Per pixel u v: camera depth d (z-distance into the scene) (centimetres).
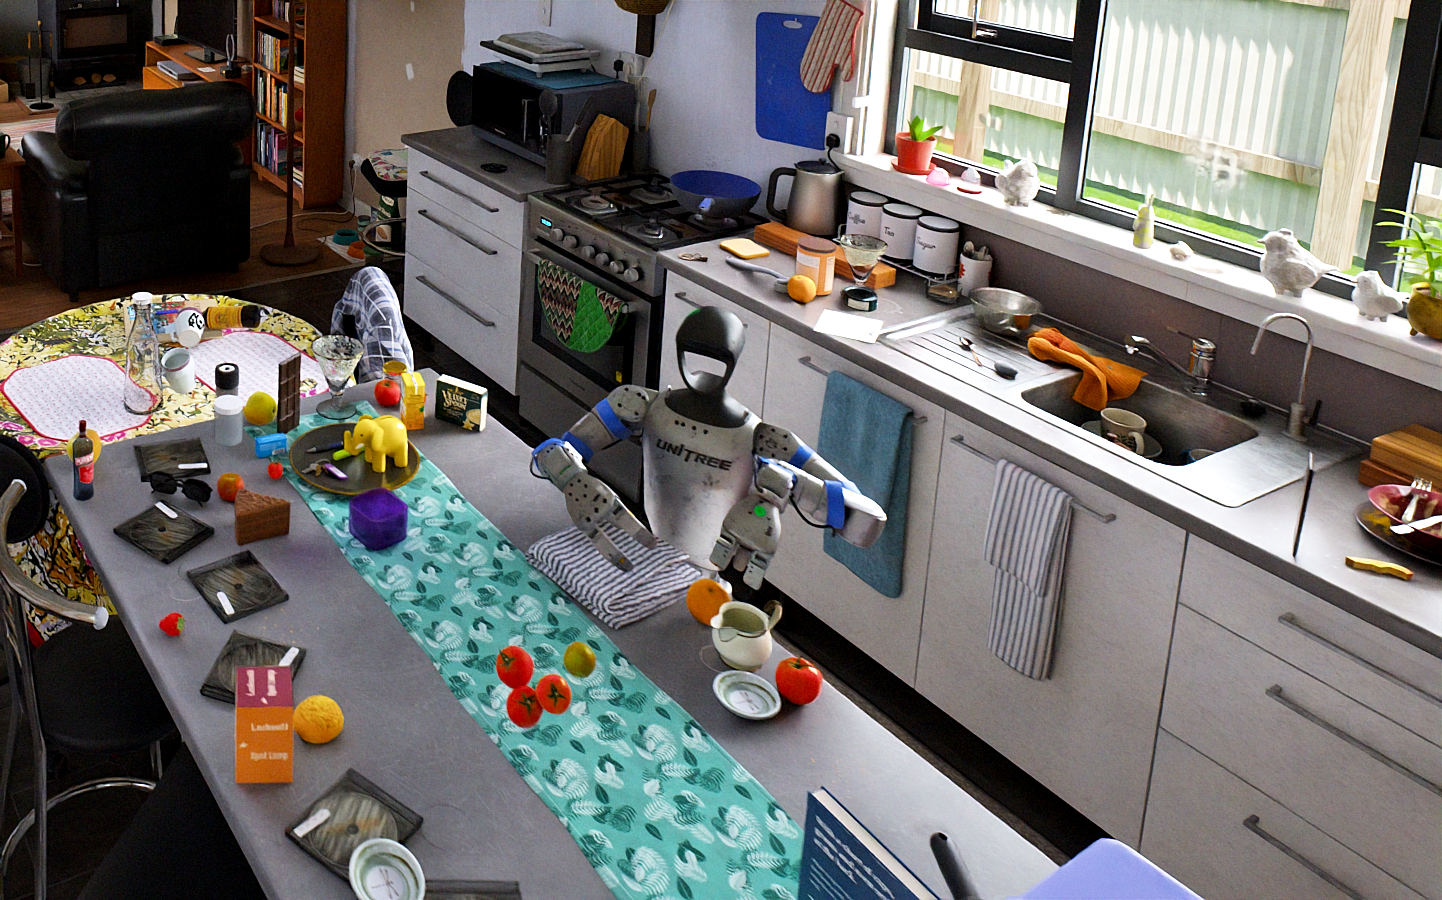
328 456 253.2
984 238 331.7
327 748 178.1
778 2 390.6
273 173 690.1
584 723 183.0
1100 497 249.5
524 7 510.3
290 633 201.9
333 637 201.0
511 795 170.1
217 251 567.5
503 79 459.0
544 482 245.5
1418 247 247.1
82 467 236.8
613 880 157.0
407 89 599.2
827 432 304.0
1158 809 243.4
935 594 285.5
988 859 160.5
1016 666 264.4
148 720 220.2
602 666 194.7
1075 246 306.9
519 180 432.0
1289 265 265.8
